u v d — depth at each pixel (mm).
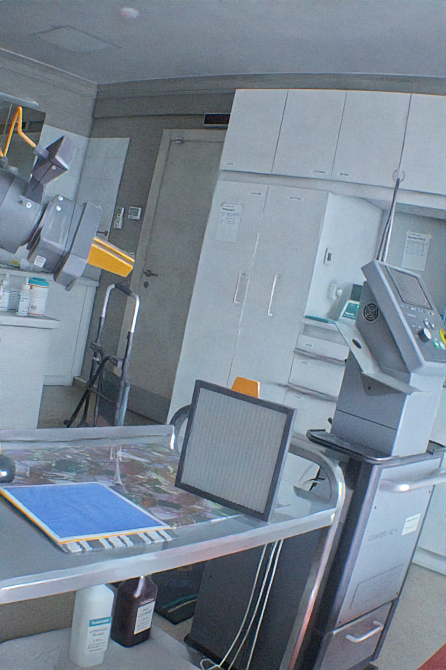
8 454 1179
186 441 1208
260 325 3514
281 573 1601
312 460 1338
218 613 1735
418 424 1593
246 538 1081
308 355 3292
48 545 856
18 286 4701
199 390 1196
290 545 1590
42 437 1319
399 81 3613
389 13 2752
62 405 4691
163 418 4774
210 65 4261
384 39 3103
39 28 3897
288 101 3450
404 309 1531
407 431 1556
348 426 1617
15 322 2684
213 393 1189
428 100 2942
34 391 2872
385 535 1572
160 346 4820
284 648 1574
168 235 4820
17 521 906
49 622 1876
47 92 5012
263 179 3576
